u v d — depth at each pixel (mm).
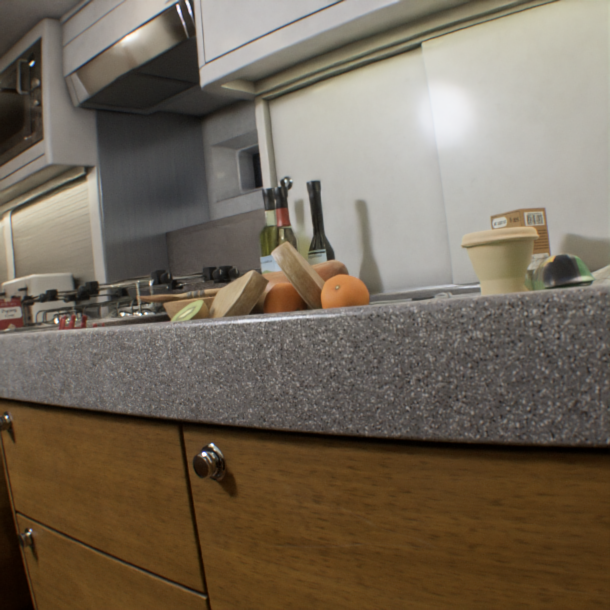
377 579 499
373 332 466
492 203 1238
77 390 762
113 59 1904
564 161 1130
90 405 744
